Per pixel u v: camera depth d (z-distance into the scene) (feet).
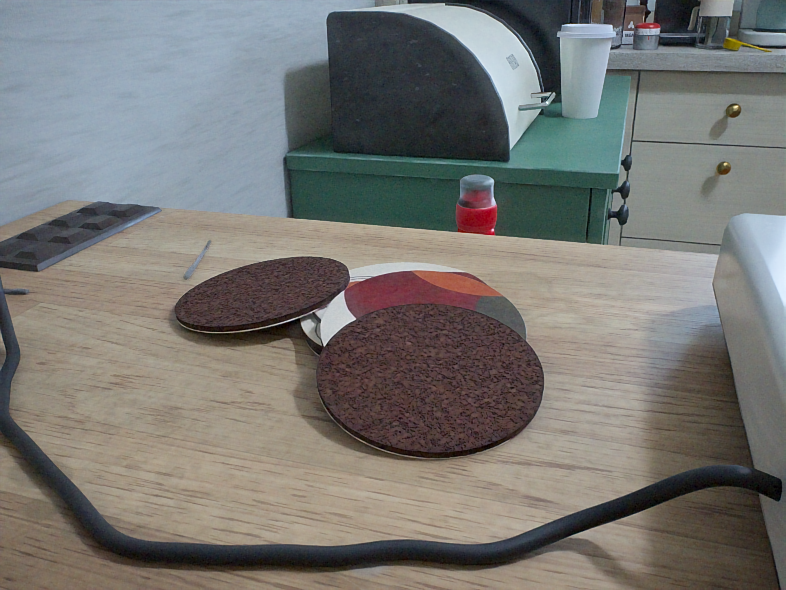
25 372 1.051
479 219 2.370
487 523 0.740
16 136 1.756
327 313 1.083
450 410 0.895
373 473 0.820
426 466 0.830
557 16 4.081
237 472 0.826
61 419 0.934
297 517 0.754
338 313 1.084
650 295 1.264
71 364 1.071
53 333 1.170
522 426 0.878
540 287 1.307
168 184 2.375
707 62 5.359
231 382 1.014
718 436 0.871
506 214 2.964
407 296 1.125
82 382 1.022
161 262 1.464
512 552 0.682
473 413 0.891
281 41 3.021
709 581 0.661
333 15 2.888
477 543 0.714
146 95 2.215
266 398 0.973
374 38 2.874
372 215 3.159
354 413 0.889
